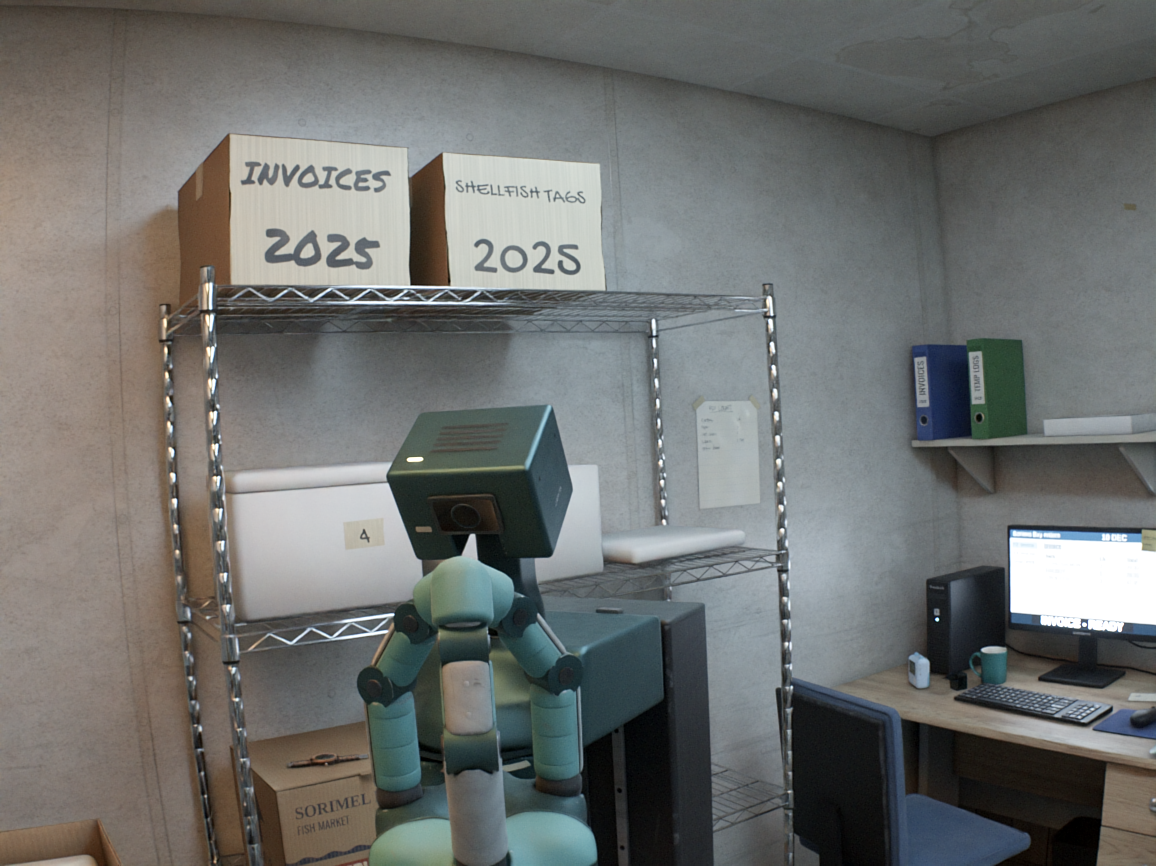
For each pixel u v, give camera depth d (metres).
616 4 2.085
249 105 1.984
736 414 2.678
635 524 2.490
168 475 1.847
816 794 2.289
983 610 2.893
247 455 1.972
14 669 1.694
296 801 1.597
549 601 1.025
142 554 1.847
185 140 1.910
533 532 0.771
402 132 2.176
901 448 3.060
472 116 2.274
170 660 1.866
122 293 1.839
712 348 2.644
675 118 2.604
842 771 2.184
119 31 1.828
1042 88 2.663
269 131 2.008
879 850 2.082
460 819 0.334
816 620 2.832
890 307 3.054
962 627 2.837
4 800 1.658
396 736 0.392
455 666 0.332
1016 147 2.931
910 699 2.629
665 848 0.897
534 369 2.345
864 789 2.115
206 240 1.644
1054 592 2.675
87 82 1.795
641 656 0.847
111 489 1.818
